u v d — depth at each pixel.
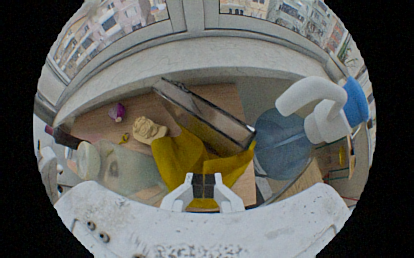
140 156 0.273
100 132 0.314
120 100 0.366
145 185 0.240
